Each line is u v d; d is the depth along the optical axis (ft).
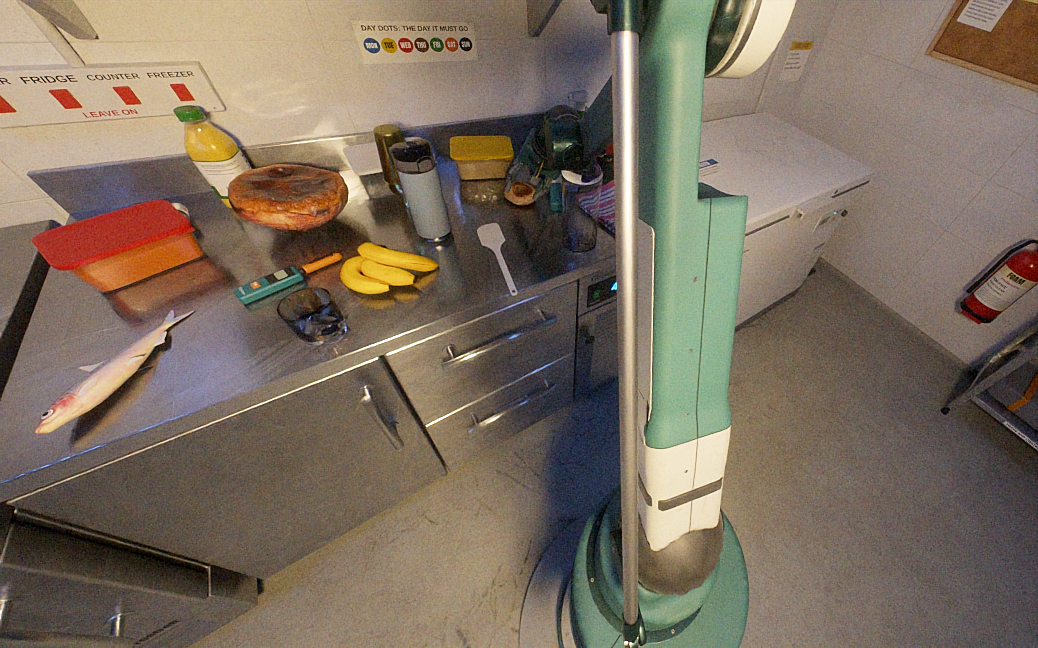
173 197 3.069
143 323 2.293
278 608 3.473
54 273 2.434
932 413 6.147
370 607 3.570
